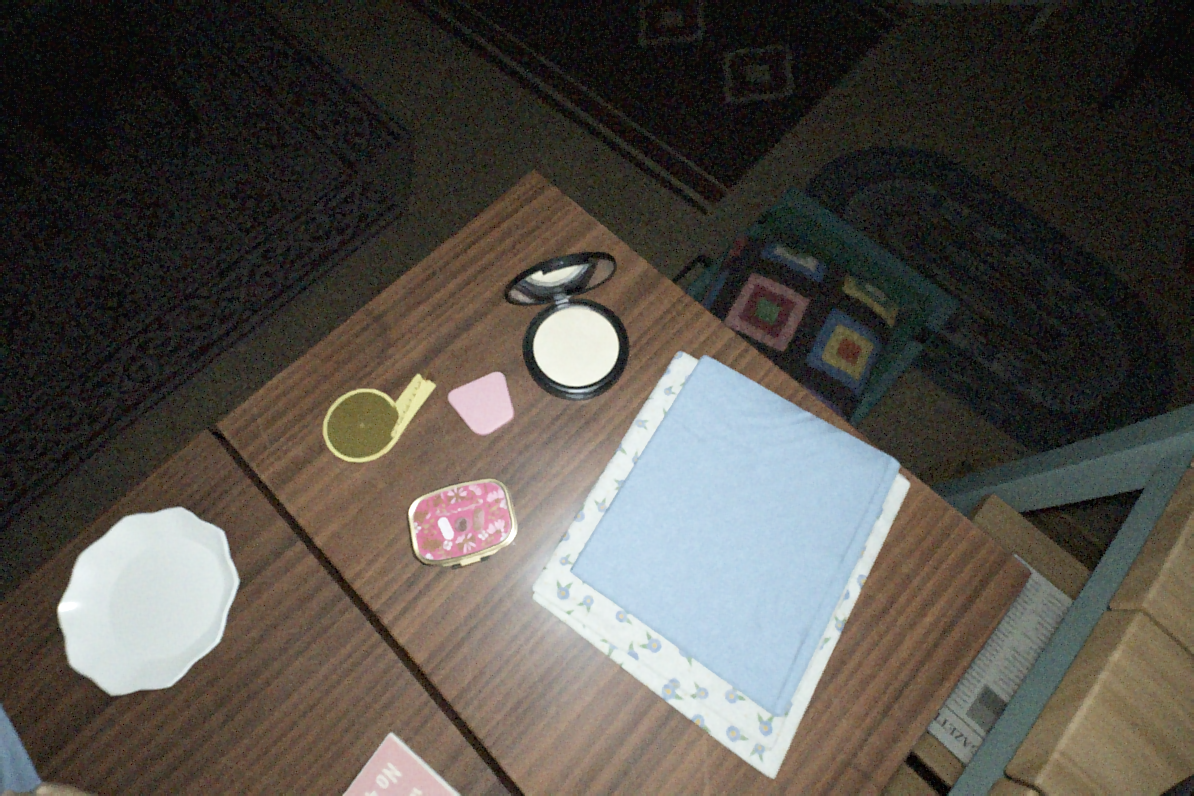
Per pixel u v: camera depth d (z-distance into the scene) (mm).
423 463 361
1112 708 302
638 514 333
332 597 335
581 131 1425
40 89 1143
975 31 1527
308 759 308
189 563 337
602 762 306
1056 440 1146
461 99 1463
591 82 1472
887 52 1502
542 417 371
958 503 700
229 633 329
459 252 414
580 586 327
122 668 312
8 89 1100
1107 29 1537
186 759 308
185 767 307
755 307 777
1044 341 1218
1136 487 491
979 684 556
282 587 337
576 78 1476
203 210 1348
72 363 1221
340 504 353
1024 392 1180
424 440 366
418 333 392
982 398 1177
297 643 327
